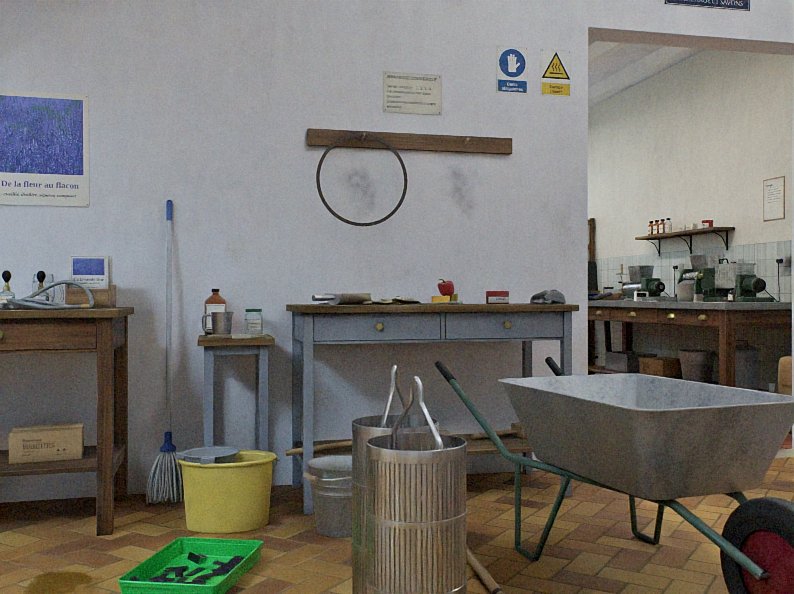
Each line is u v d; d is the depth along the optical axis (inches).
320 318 128.96
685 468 86.57
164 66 143.18
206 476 117.90
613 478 91.63
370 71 152.13
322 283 150.01
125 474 137.63
